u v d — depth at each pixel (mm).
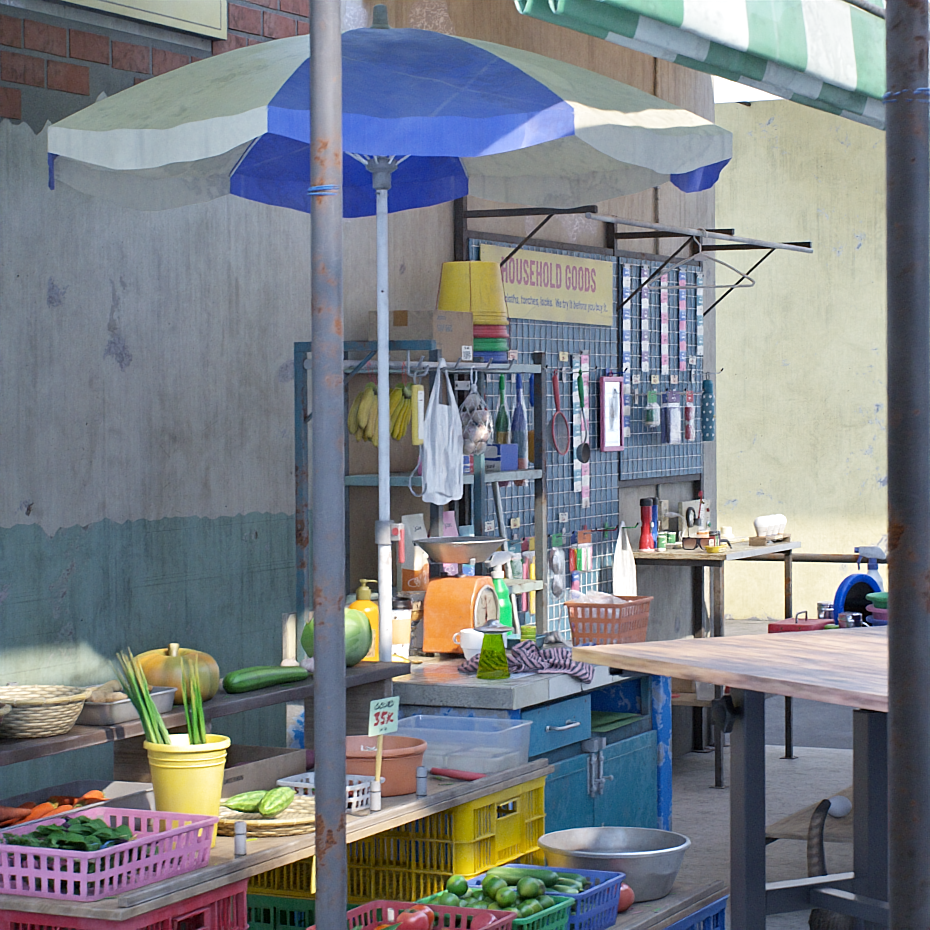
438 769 5448
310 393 7488
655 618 10033
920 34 2607
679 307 10120
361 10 7775
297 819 4748
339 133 3765
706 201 10554
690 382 10239
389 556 5971
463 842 5291
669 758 6854
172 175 6492
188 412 6872
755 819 4193
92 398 6454
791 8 4931
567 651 6300
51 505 6292
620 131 5386
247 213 7155
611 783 6497
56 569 6310
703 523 10279
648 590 9964
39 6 6242
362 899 5400
